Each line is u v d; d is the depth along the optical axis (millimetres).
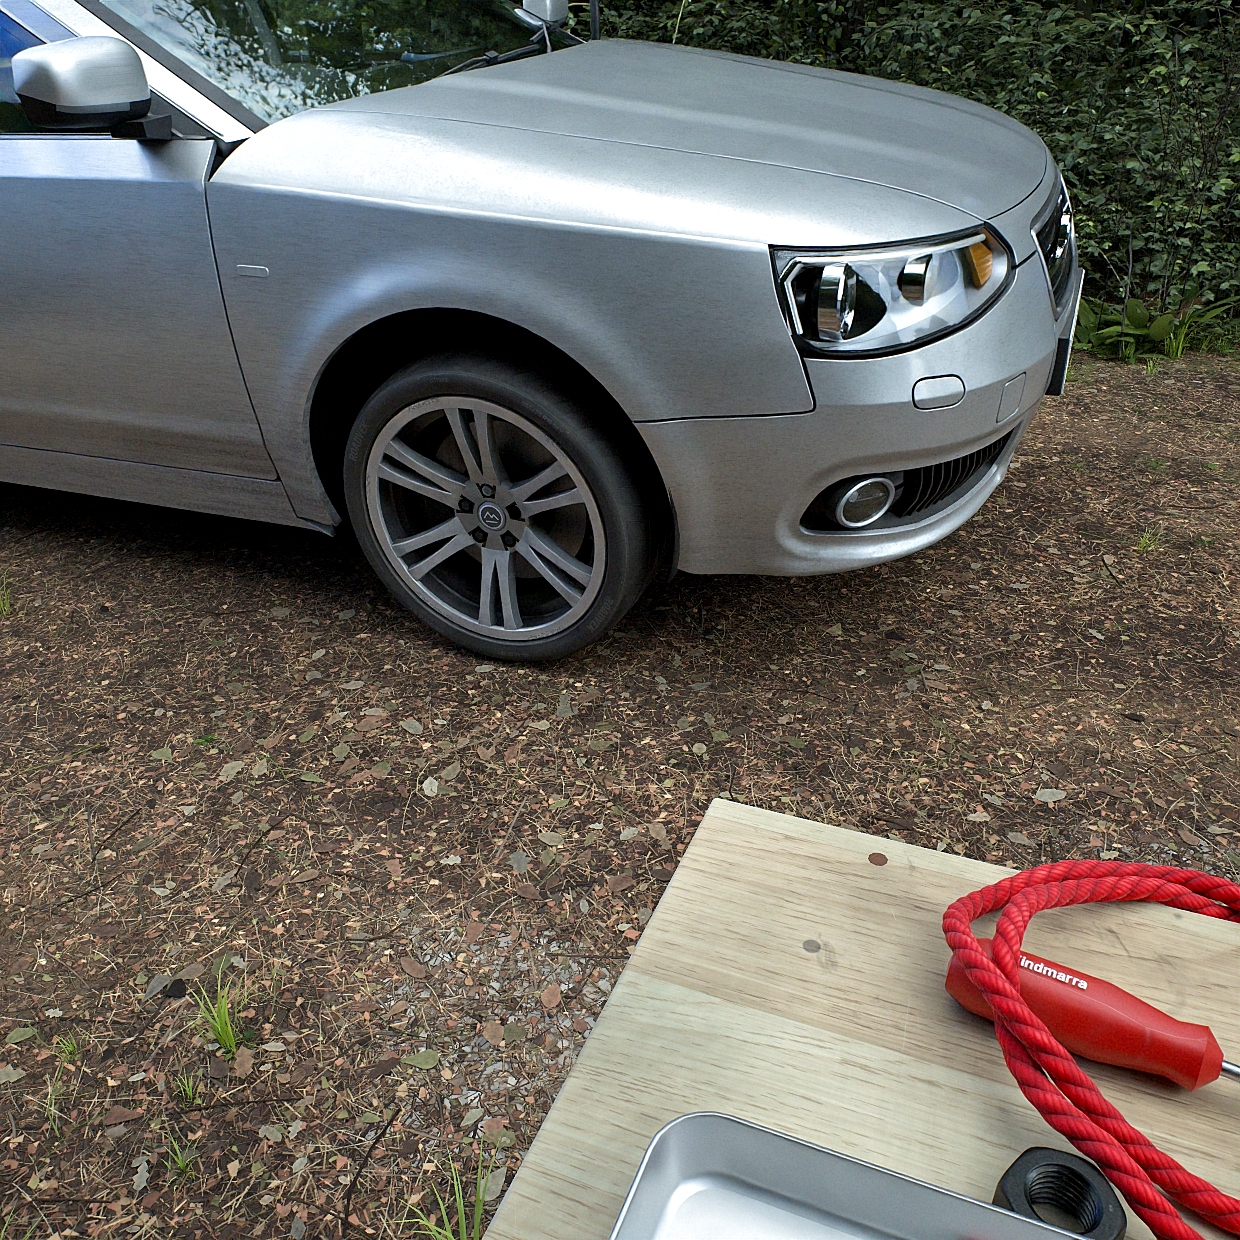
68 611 2454
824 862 521
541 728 2016
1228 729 1967
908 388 1761
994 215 1876
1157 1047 401
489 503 2067
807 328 1792
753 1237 354
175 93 1970
